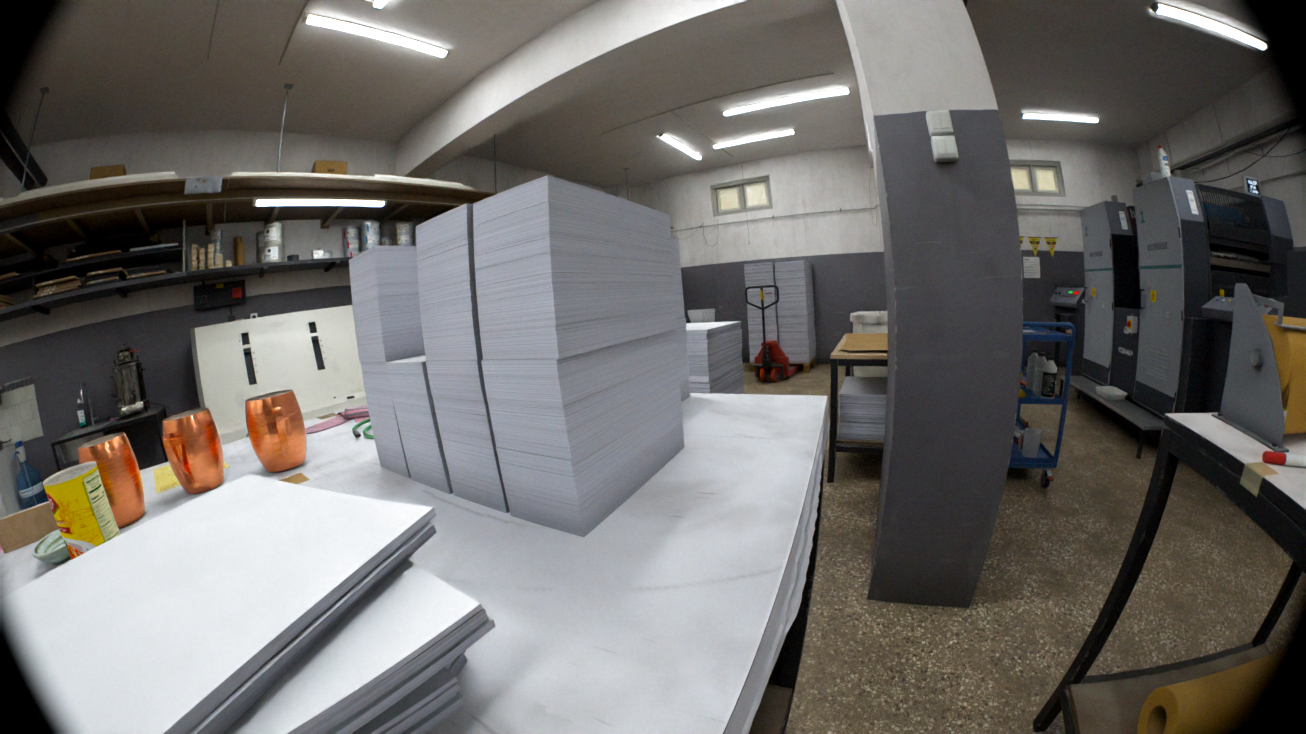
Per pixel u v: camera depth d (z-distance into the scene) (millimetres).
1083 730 290
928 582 1095
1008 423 911
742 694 146
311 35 1524
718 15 1764
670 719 135
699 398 703
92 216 849
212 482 336
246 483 195
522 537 298
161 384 1764
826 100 3657
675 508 333
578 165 5619
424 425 374
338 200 2513
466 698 142
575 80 2435
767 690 723
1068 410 2468
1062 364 3888
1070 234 3515
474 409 330
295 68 1763
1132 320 1686
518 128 4023
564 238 277
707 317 6794
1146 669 297
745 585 225
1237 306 189
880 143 975
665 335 433
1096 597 748
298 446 443
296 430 440
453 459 363
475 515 335
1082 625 683
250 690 60
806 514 312
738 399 672
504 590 231
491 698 144
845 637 1075
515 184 5251
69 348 925
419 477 404
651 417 401
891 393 1317
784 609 218
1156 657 365
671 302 442
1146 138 2120
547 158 5146
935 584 1081
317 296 3110
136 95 871
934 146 863
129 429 1459
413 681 102
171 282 1742
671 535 292
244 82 1581
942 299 976
